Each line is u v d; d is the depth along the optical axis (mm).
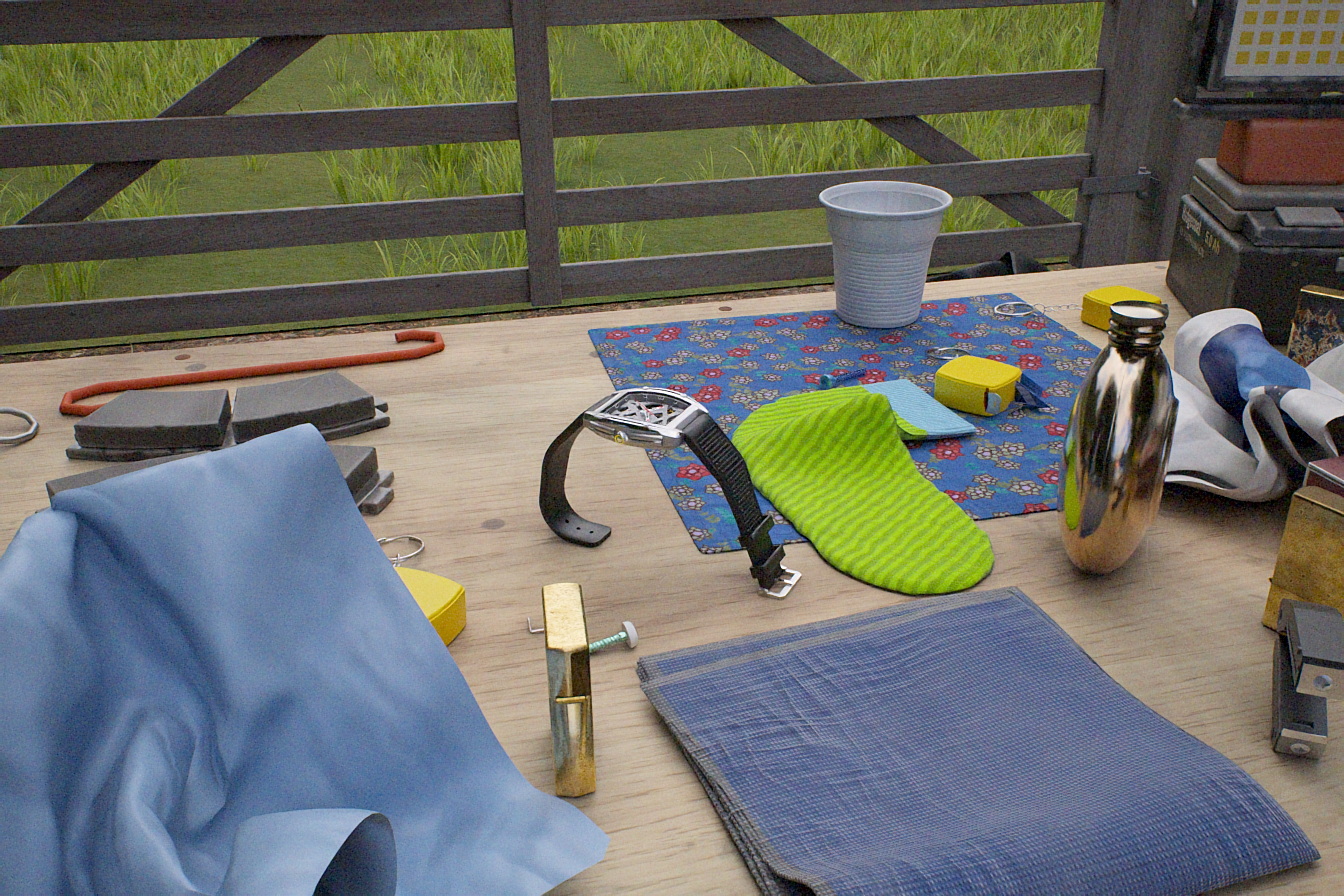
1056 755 393
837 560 508
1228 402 612
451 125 2738
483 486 581
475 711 378
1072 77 3029
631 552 524
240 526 346
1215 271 734
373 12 2603
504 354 737
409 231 2817
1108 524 463
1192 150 3106
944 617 462
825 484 566
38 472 601
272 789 358
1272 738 406
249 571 345
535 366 719
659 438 475
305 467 357
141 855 299
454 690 371
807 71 2893
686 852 365
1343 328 639
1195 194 792
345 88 6144
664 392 505
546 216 2852
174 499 345
